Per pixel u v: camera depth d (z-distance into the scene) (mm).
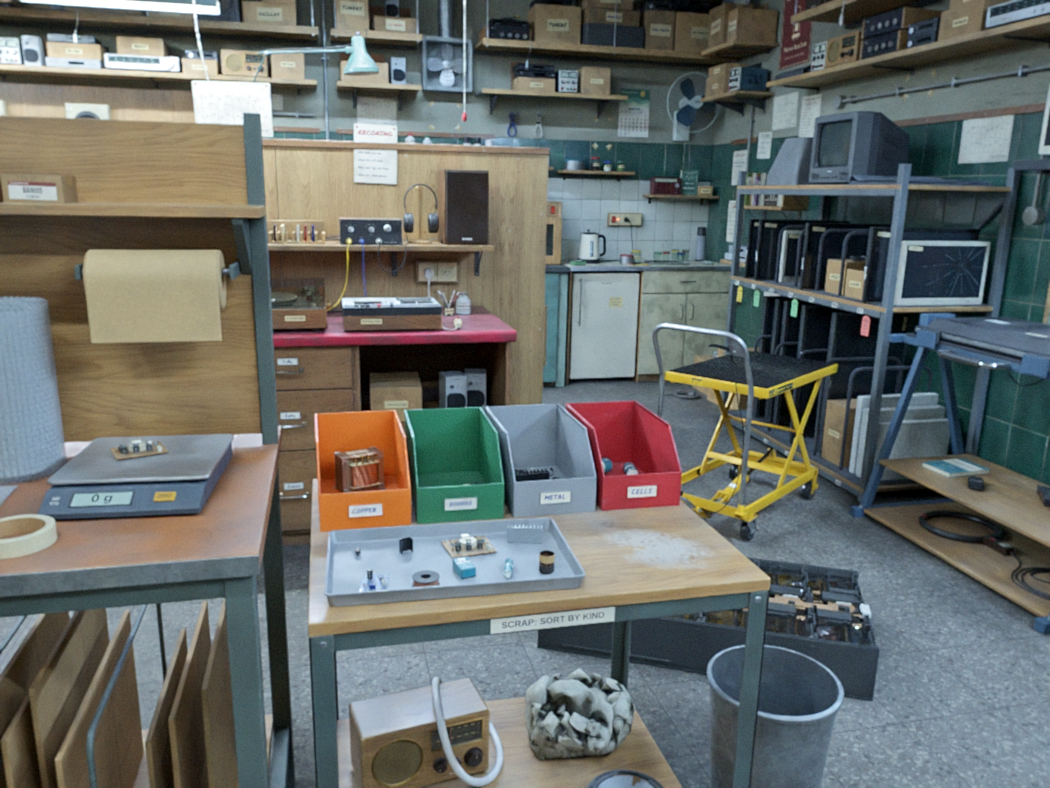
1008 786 1961
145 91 5361
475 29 5766
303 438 3067
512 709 1972
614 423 1899
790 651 1779
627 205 6320
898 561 3173
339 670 2378
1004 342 2903
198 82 3314
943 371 3550
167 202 1482
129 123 1438
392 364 3754
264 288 1546
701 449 4530
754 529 3323
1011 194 3571
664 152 6295
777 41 5422
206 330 1409
